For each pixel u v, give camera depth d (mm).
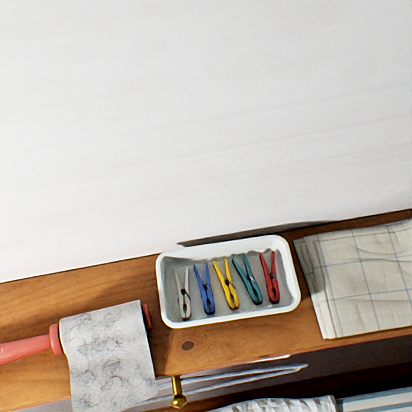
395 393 1082
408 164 777
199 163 688
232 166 706
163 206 759
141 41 512
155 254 872
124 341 787
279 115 636
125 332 779
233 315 792
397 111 670
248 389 1762
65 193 693
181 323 790
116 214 755
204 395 1727
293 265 823
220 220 819
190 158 676
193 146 657
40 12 470
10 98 545
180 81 563
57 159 635
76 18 480
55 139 605
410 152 751
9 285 858
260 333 810
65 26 485
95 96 561
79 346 776
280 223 860
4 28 478
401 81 625
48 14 473
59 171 654
